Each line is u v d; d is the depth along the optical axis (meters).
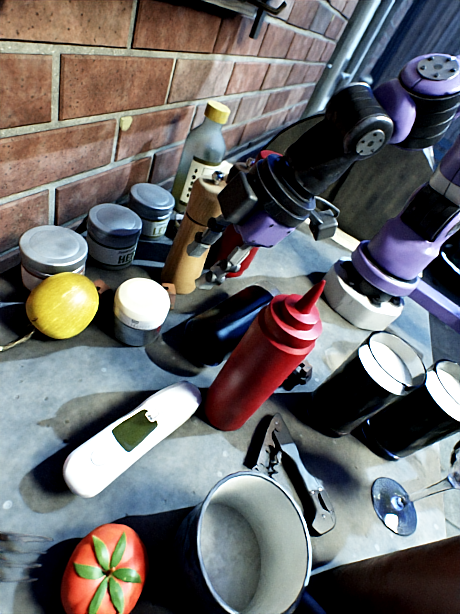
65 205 0.467
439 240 0.505
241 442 0.365
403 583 0.227
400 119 0.245
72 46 0.344
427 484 0.418
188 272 0.455
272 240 0.326
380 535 0.352
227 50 0.619
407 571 0.230
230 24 0.578
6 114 0.319
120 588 0.219
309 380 0.464
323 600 0.289
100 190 0.518
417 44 3.344
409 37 3.341
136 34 0.405
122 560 0.229
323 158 0.268
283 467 0.363
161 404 0.317
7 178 0.359
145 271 0.491
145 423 0.300
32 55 0.312
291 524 0.262
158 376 0.382
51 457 0.291
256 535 0.303
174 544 0.273
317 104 2.153
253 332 0.283
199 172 0.574
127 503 0.289
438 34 3.249
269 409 0.407
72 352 0.364
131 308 0.359
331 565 0.315
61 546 0.255
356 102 0.246
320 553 0.319
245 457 0.355
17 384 0.321
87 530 0.267
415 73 0.238
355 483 0.382
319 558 0.315
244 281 0.561
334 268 0.608
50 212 0.453
